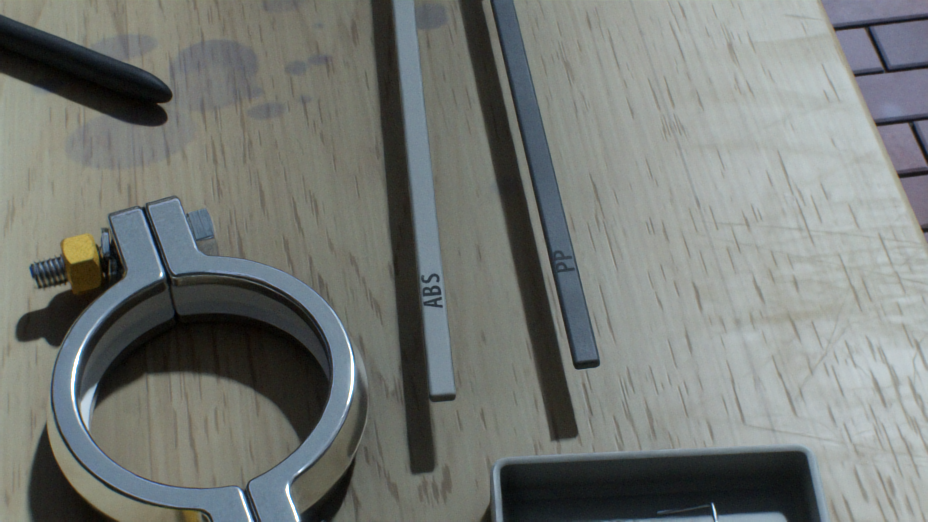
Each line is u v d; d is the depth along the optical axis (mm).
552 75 472
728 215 439
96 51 480
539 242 434
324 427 375
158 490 365
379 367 410
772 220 438
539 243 434
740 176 448
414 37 460
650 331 416
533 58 476
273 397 405
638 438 396
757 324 417
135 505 366
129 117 463
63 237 437
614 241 434
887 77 1750
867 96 1733
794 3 490
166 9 490
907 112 1719
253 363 411
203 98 468
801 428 398
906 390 404
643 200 443
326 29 485
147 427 399
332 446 374
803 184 446
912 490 387
